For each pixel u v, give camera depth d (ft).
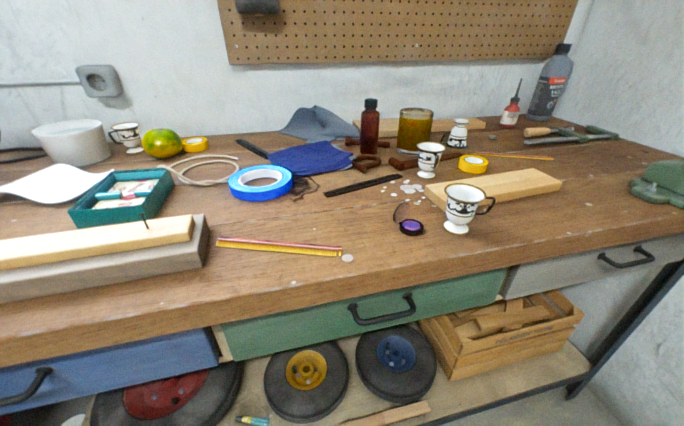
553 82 3.002
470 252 1.361
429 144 1.999
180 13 2.266
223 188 1.868
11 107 2.311
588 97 3.197
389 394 2.811
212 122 2.737
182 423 2.497
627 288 3.074
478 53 2.940
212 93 2.610
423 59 2.836
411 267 1.301
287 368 2.983
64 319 1.036
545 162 2.265
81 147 2.068
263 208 1.670
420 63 2.930
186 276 1.217
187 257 1.207
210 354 1.475
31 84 2.267
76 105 2.408
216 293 1.141
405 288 1.587
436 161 1.834
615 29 2.872
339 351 3.151
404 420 2.781
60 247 1.136
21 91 2.274
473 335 3.219
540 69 3.296
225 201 1.732
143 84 2.447
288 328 1.520
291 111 2.866
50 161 2.208
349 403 2.902
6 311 1.063
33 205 1.677
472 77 3.146
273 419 2.780
